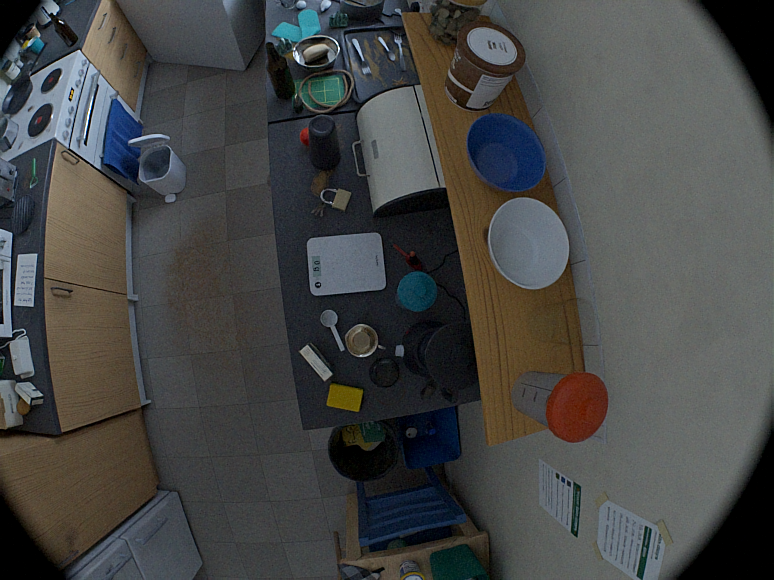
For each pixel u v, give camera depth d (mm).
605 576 469
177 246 2011
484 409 606
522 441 930
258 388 1938
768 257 219
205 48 1954
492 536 1192
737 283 269
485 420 605
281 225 1138
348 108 1205
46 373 1017
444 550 1171
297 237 1136
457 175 653
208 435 1880
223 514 1814
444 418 1753
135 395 1692
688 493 318
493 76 545
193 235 2025
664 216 385
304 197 1154
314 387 1081
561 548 669
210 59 2077
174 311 1961
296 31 1233
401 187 1023
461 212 644
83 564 821
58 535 779
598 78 447
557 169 635
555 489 730
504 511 1070
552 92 584
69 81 1191
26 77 1138
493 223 593
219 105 2143
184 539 1625
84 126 1328
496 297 628
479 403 1293
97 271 1521
